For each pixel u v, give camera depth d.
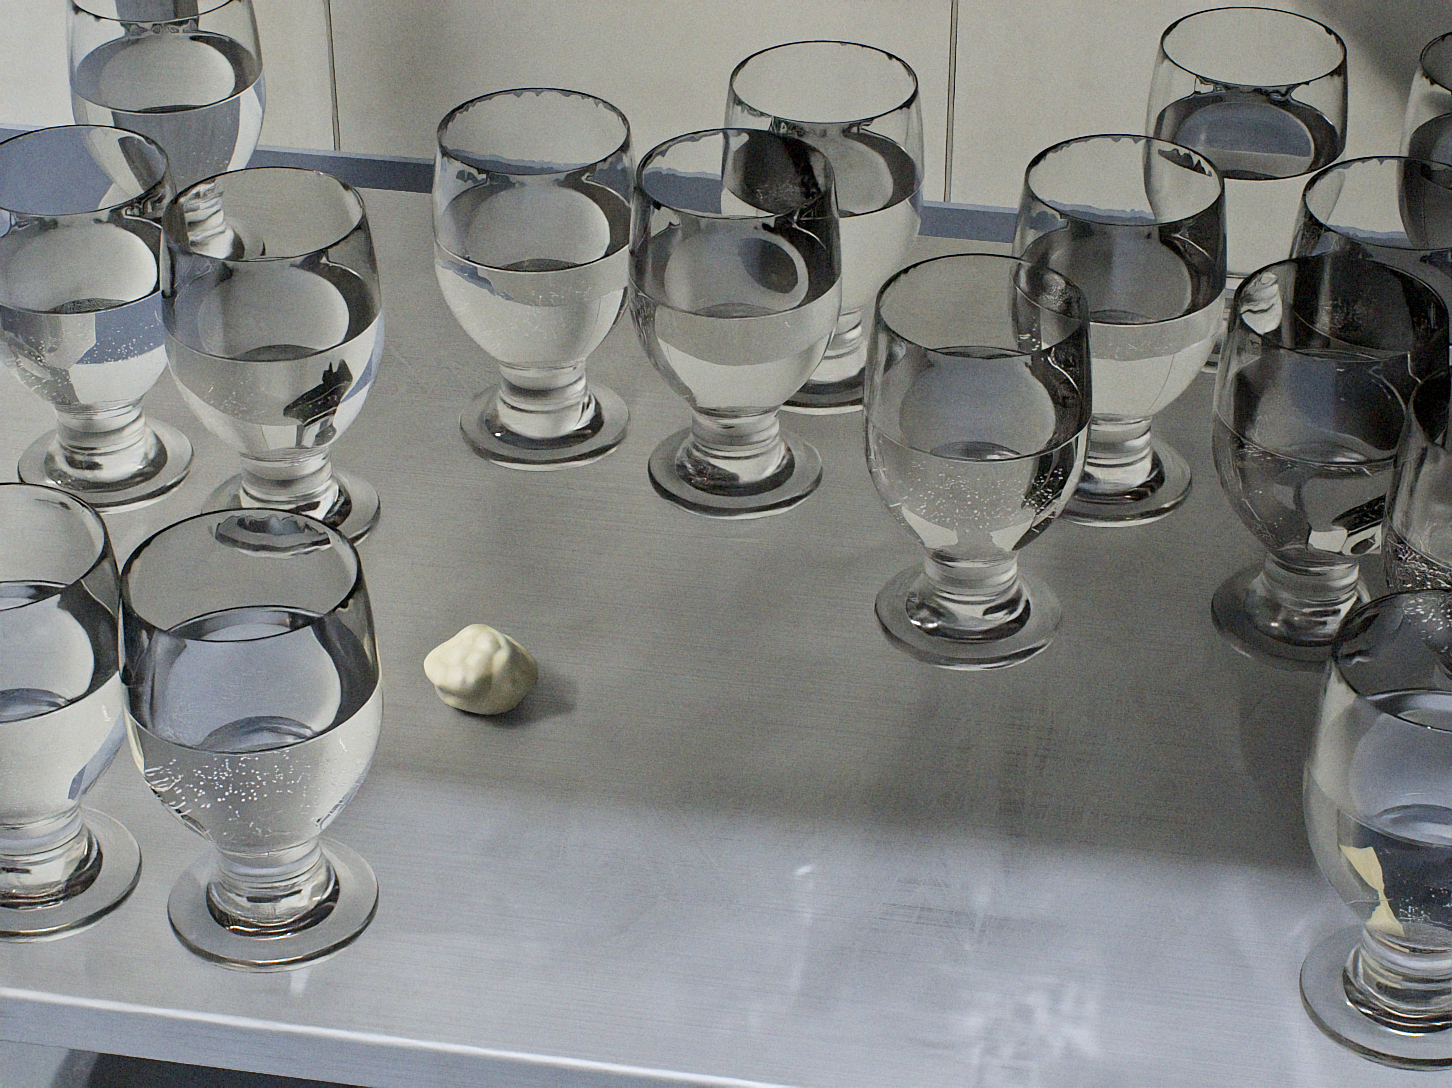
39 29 1.577
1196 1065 1.016
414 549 1.249
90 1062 1.237
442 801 1.124
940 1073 1.013
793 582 1.231
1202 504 1.273
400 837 1.108
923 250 1.439
